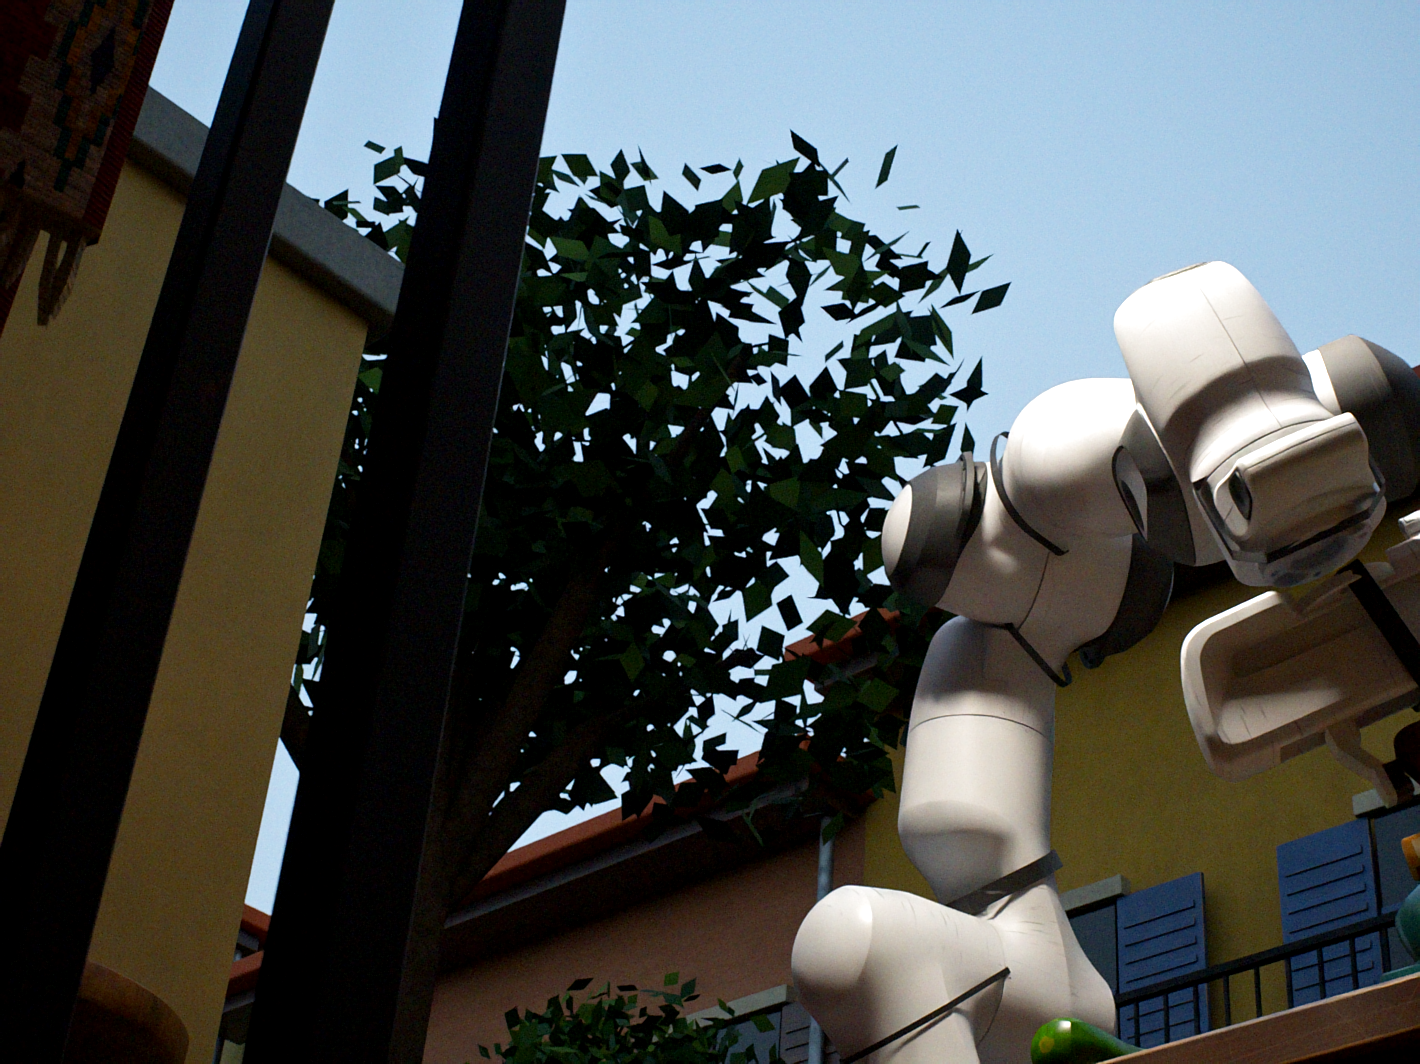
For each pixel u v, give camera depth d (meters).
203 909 3.429
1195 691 1.135
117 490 0.623
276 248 4.068
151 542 0.612
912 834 1.644
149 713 3.493
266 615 3.752
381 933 0.449
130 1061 2.639
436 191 0.571
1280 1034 1.009
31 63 0.624
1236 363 1.187
